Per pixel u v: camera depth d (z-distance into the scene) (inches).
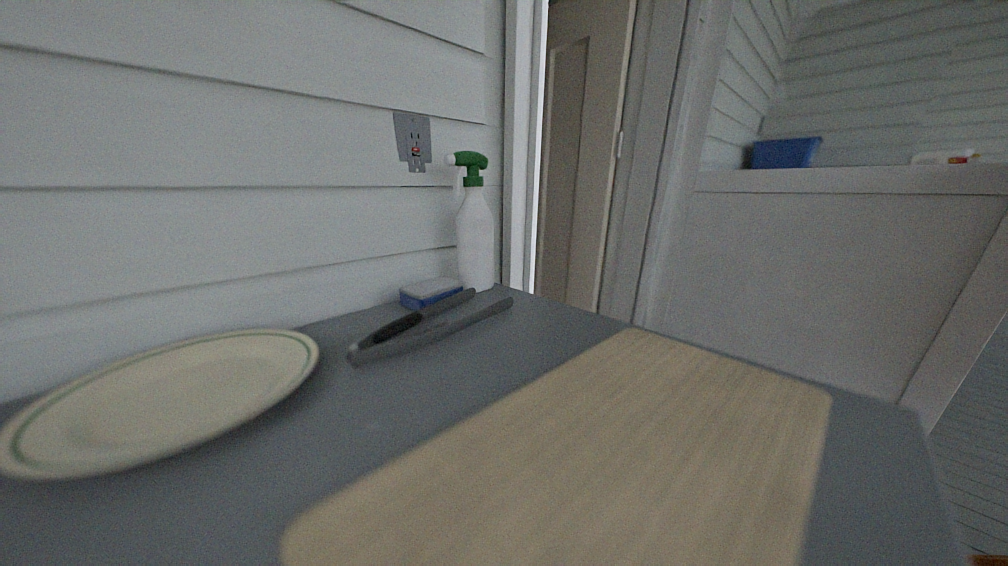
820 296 38.03
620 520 7.42
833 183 34.84
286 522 7.53
